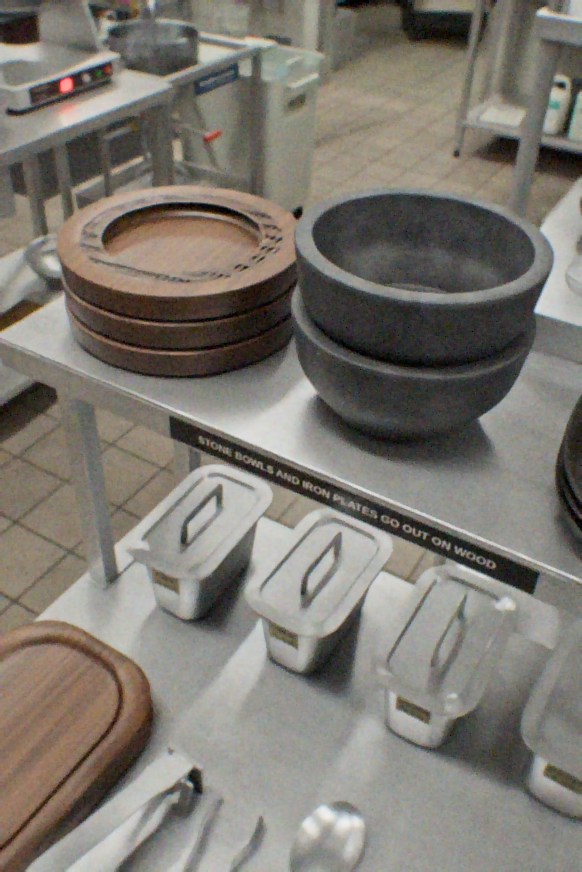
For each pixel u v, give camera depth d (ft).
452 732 2.769
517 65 15.594
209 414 2.094
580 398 1.943
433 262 2.142
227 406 2.122
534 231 1.932
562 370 2.307
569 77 15.230
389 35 21.663
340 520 3.068
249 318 2.158
